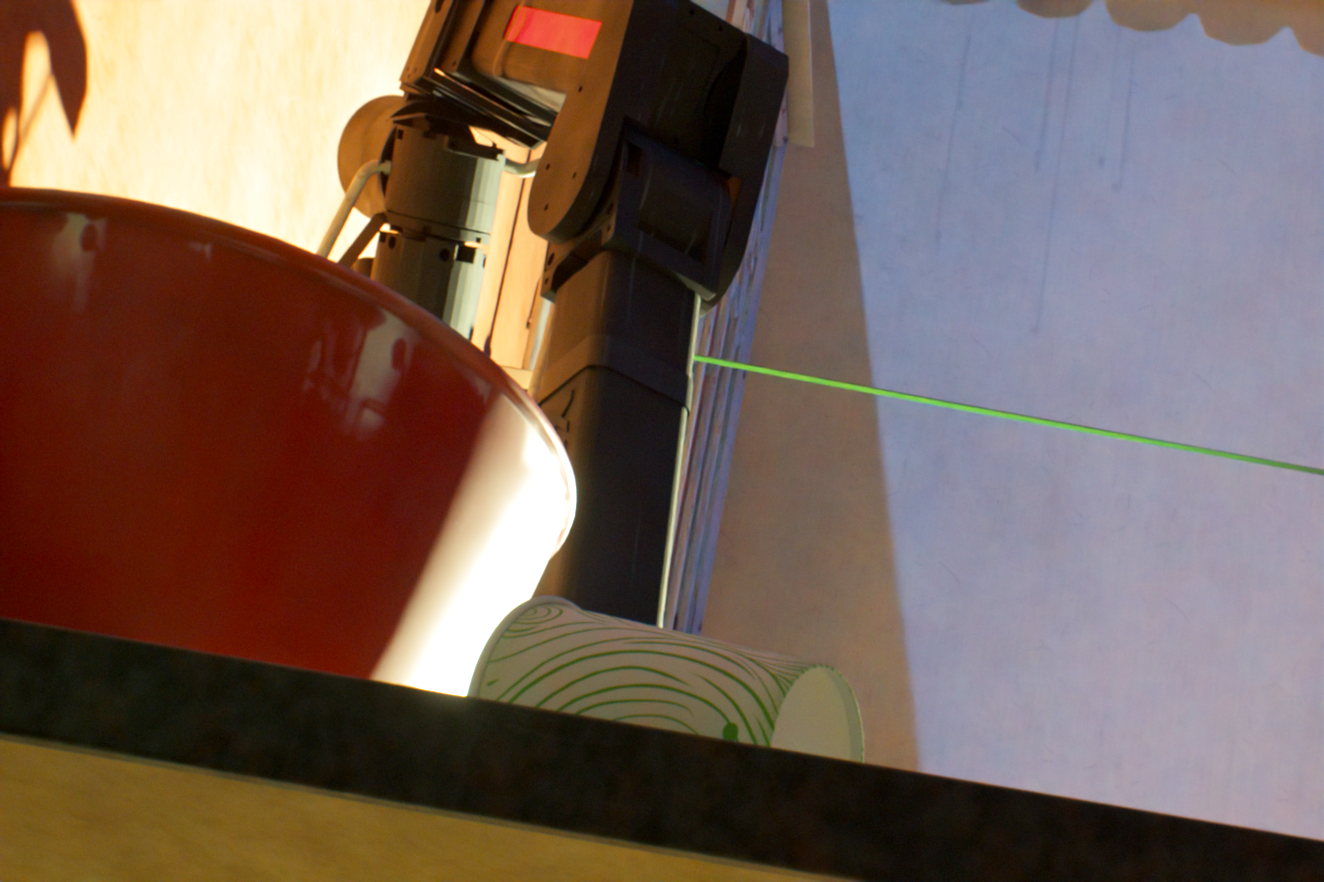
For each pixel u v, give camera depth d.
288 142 2.205
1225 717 4.383
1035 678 4.412
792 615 4.458
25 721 0.978
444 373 1.142
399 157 1.742
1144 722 4.383
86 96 1.781
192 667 0.984
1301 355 4.604
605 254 1.493
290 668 0.984
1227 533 4.494
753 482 4.541
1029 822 0.958
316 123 2.272
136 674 0.984
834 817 0.960
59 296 1.102
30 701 0.981
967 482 4.534
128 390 1.095
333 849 1.016
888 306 4.651
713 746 0.970
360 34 2.365
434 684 1.162
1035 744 4.373
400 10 2.478
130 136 1.865
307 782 0.969
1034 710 4.393
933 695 4.405
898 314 4.645
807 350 4.624
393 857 1.012
